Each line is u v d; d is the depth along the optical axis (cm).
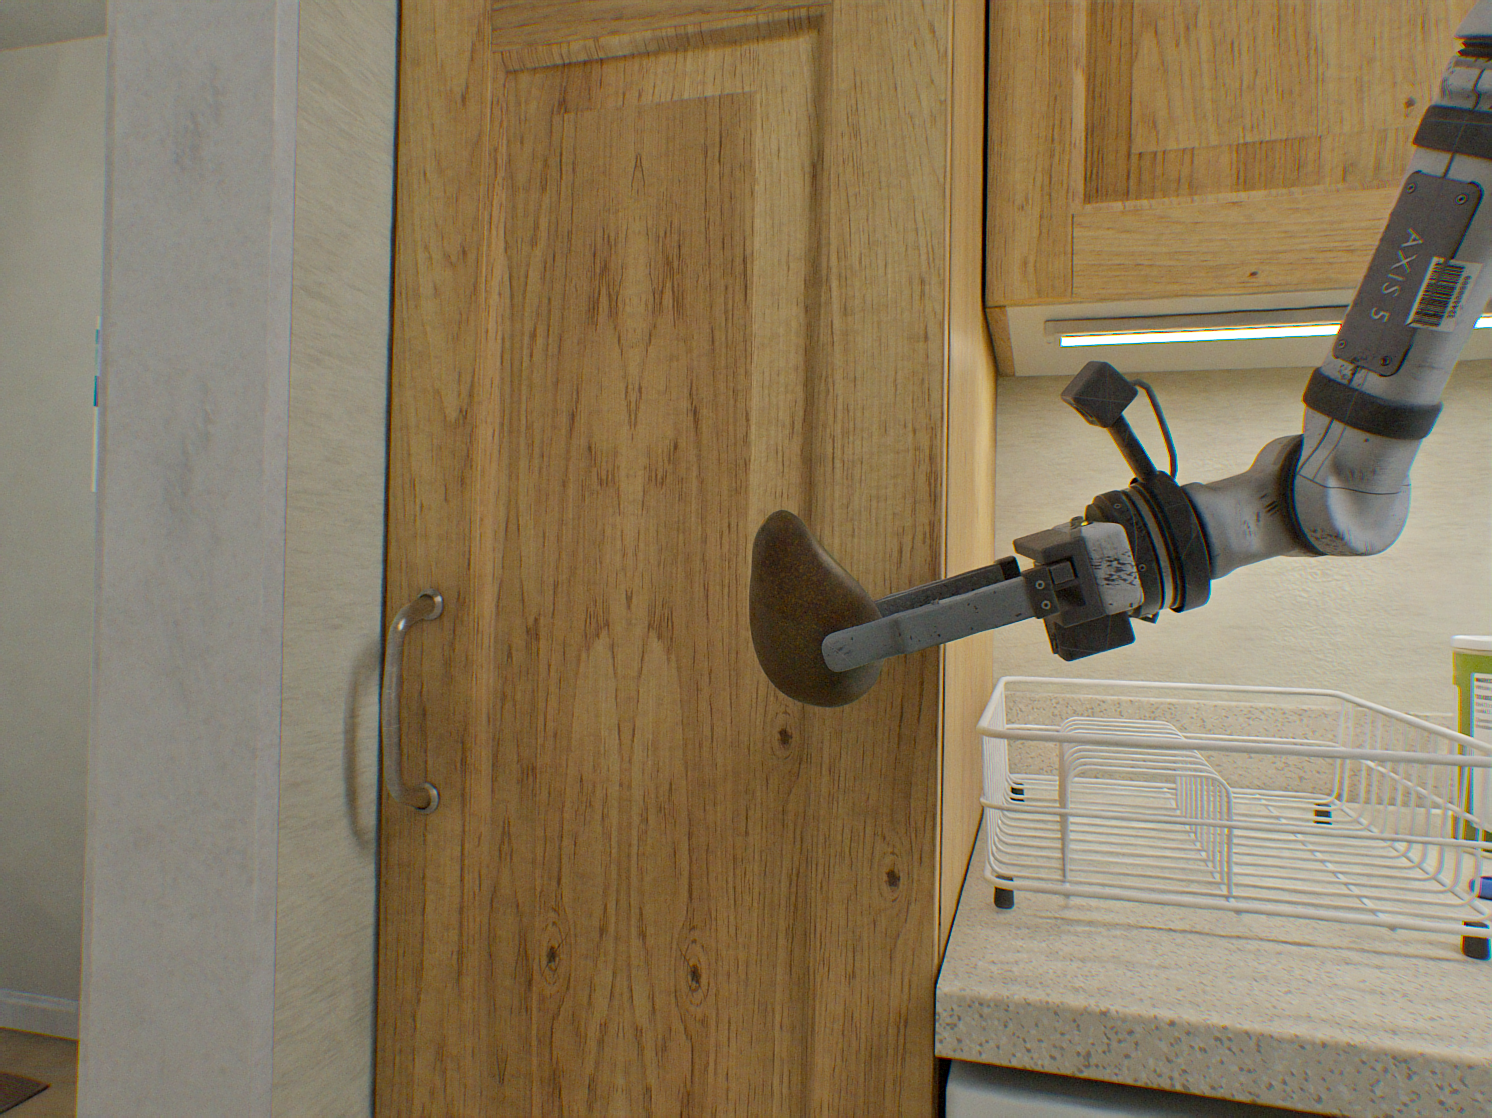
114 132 62.3
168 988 59.9
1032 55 85.6
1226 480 49.8
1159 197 83.3
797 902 61.2
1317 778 105.4
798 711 61.4
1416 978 58.3
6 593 256.3
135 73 61.9
